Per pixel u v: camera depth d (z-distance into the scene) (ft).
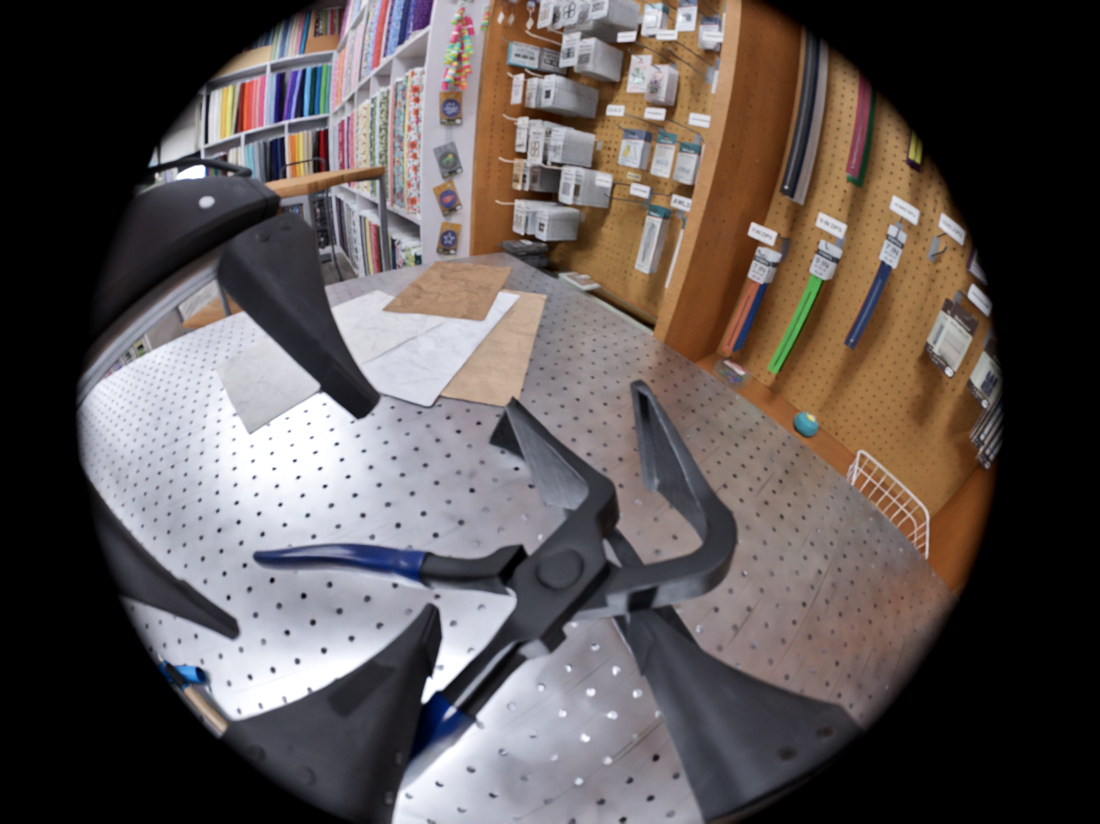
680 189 2.784
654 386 1.577
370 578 0.786
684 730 0.172
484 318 1.852
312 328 0.305
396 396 1.316
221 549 0.720
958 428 1.306
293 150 7.163
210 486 0.859
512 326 1.843
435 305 1.931
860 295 1.849
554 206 3.911
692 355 2.808
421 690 0.228
